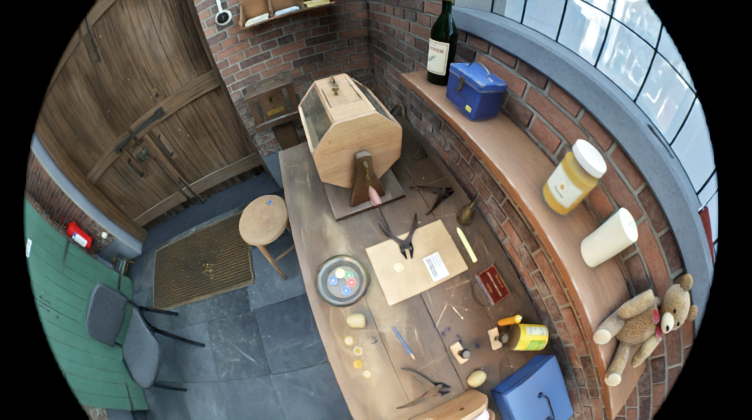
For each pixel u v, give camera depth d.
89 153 0.664
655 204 0.143
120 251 1.293
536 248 0.517
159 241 1.586
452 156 0.810
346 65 1.145
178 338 0.922
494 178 0.628
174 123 1.098
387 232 0.662
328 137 0.493
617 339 0.171
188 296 1.306
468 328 0.513
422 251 0.635
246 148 1.609
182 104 1.021
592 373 0.281
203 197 1.767
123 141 0.861
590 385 0.274
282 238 1.566
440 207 0.713
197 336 1.150
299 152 0.886
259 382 1.024
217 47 0.727
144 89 0.756
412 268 0.610
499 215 0.655
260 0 0.621
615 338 0.176
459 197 0.729
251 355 1.118
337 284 0.600
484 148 0.406
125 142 0.879
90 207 0.823
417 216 0.700
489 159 0.396
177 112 1.053
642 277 0.177
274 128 1.095
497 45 0.370
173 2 0.446
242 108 1.097
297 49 0.953
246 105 1.097
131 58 0.521
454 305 0.551
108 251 1.175
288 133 1.161
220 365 1.056
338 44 1.010
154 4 0.360
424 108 0.861
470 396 0.376
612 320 0.175
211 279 1.387
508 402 0.323
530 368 0.385
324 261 0.613
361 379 0.464
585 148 0.233
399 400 0.428
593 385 0.262
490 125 0.448
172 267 1.434
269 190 1.798
